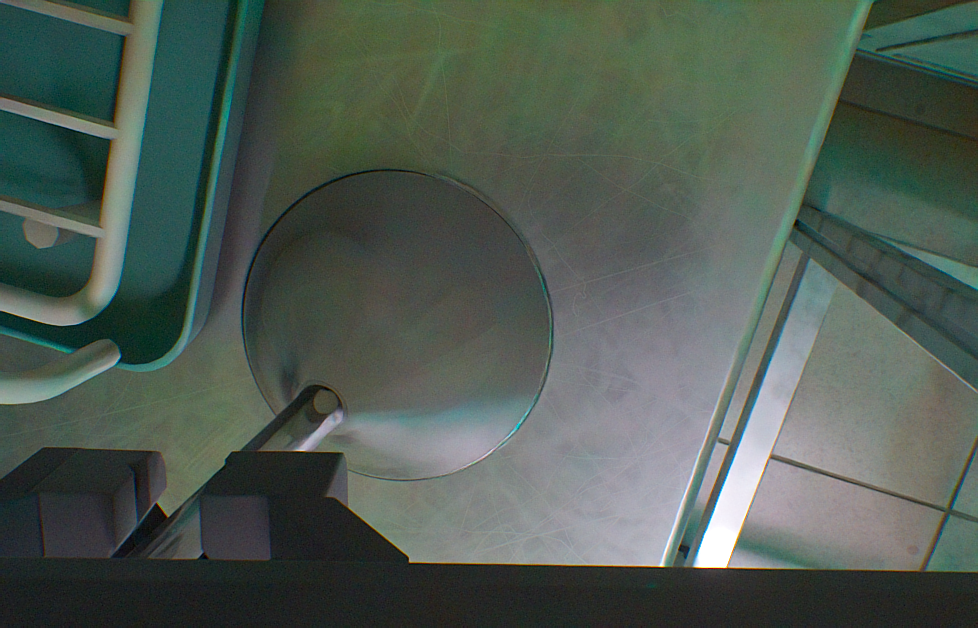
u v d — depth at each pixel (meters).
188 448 0.232
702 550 0.991
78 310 0.190
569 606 0.065
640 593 0.067
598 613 0.065
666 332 0.210
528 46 0.200
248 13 0.190
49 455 0.115
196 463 0.232
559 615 0.064
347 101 0.207
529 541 0.226
